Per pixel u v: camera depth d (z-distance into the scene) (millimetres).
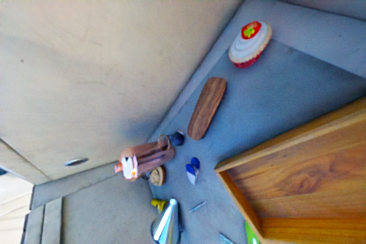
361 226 106
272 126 168
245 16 187
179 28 168
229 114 218
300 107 145
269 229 156
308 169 137
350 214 117
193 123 245
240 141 205
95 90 178
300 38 142
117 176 489
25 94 135
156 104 309
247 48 148
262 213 178
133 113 286
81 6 103
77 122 213
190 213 327
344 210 119
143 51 168
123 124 304
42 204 311
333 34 123
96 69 154
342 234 109
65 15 102
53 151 245
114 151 427
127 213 424
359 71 113
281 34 155
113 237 359
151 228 314
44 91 143
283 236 138
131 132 370
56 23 103
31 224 273
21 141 184
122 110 254
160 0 129
